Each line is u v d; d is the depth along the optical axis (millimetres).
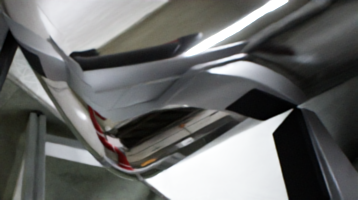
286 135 120
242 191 220
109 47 82
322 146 109
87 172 1267
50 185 1290
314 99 190
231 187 218
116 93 87
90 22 81
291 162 114
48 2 80
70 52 83
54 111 189
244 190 219
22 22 84
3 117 1151
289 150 116
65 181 1283
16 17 84
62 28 81
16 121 1159
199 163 208
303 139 112
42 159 973
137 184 1300
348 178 102
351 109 194
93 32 81
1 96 1115
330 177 101
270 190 220
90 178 1280
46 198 1318
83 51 83
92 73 85
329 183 101
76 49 83
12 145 1203
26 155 981
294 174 111
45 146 1046
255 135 200
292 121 119
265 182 217
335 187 99
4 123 1161
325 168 104
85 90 86
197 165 209
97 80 85
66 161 1241
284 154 118
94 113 89
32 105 1133
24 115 1149
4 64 94
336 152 109
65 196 1316
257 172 213
